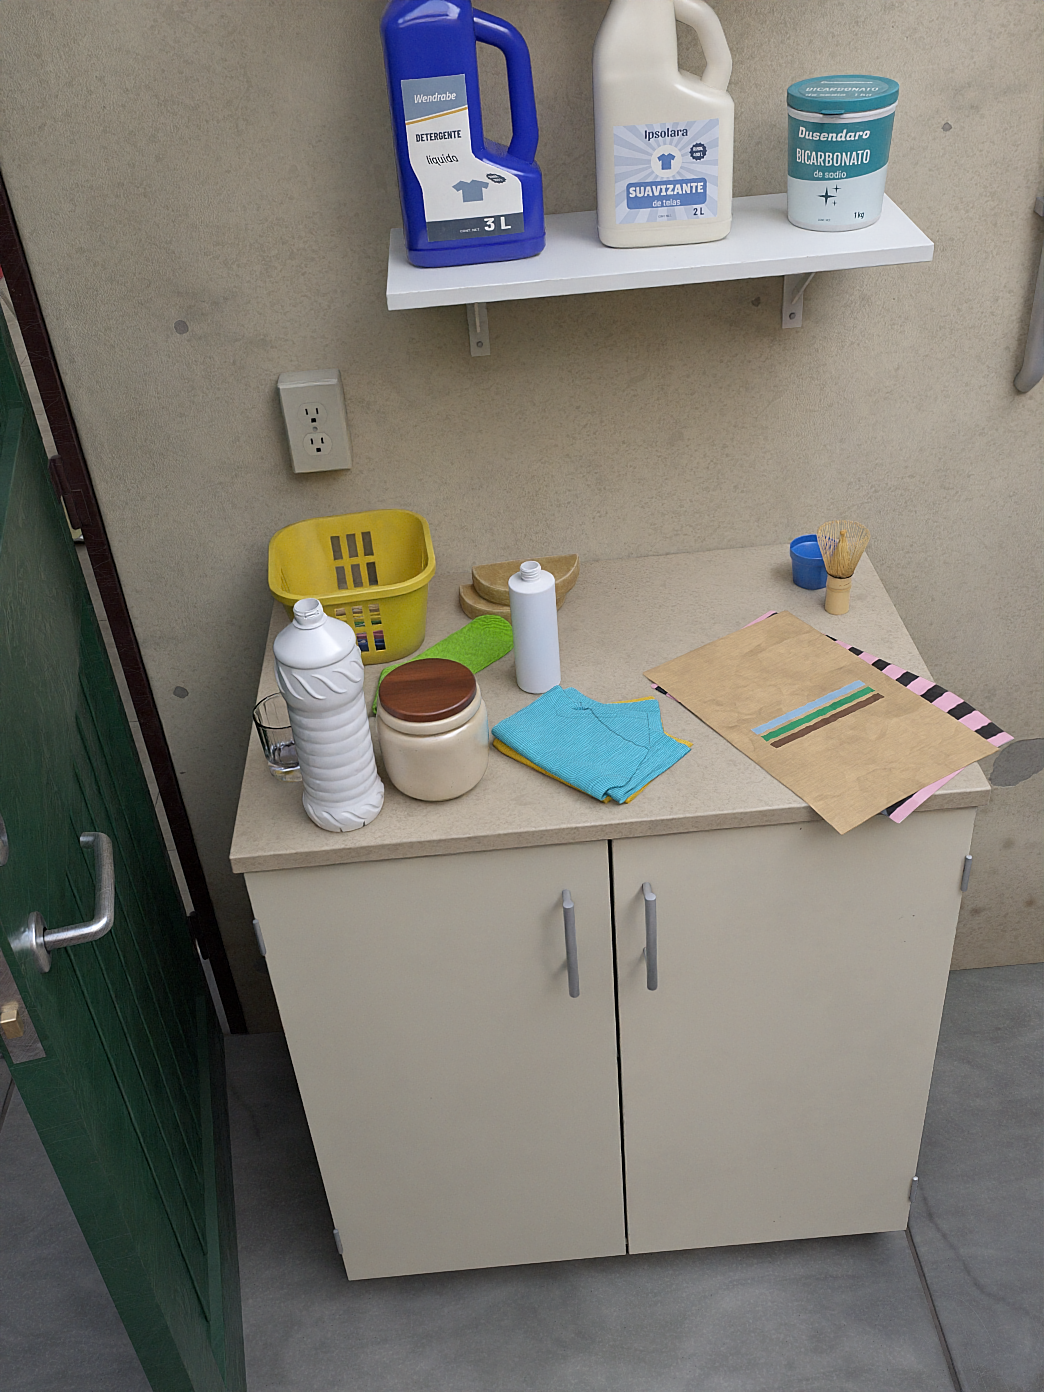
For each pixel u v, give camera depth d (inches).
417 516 66.96
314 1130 65.91
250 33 56.10
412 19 50.58
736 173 60.53
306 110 57.95
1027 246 63.23
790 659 62.81
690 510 70.35
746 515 70.73
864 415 67.77
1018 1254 75.34
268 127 58.27
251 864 54.88
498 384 65.73
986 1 57.02
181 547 69.96
